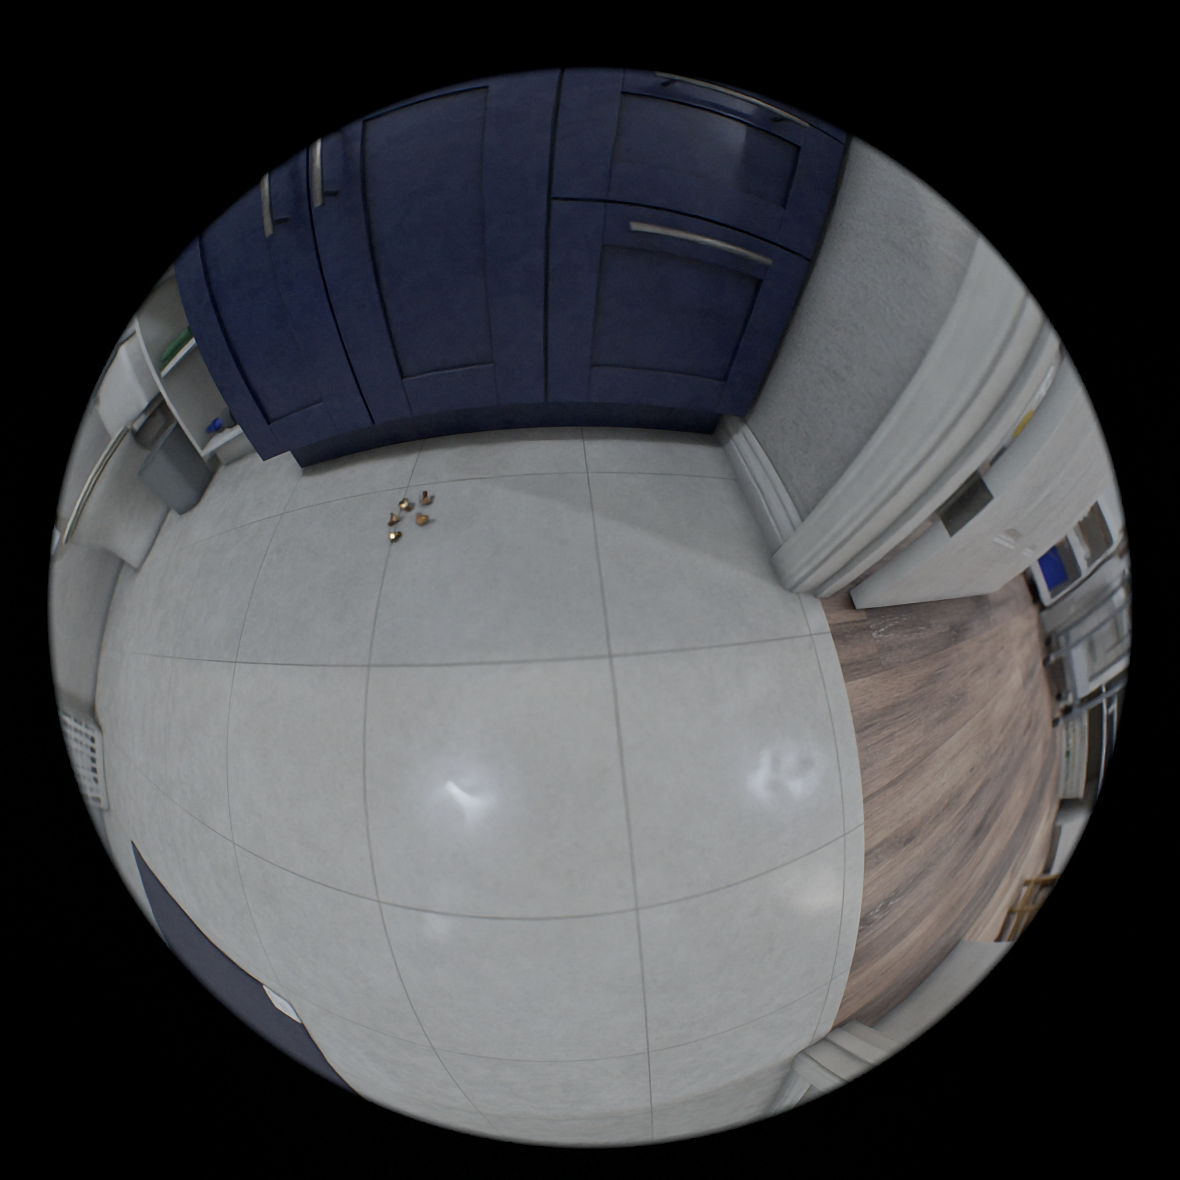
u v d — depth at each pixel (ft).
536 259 0.748
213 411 1.270
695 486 1.691
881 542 0.987
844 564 1.207
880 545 0.995
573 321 1.030
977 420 0.374
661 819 1.007
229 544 1.336
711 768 1.094
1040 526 0.551
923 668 1.327
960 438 0.464
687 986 0.662
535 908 0.830
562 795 1.027
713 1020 0.535
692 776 1.079
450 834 0.924
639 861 0.935
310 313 0.638
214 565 1.259
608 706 1.174
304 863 0.735
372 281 0.645
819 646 1.338
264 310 0.488
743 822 1.002
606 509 1.562
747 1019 0.507
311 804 0.867
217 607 1.148
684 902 0.860
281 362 0.784
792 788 1.059
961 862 0.702
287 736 0.966
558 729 1.126
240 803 0.758
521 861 0.909
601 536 1.490
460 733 1.087
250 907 0.482
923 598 1.411
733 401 1.427
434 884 0.826
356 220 0.346
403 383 1.152
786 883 0.874
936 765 1.063
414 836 0.899
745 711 1.193
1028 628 1.727
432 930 0.729
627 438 1.825
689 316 1.023
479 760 1.053
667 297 0.943
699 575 1.443
